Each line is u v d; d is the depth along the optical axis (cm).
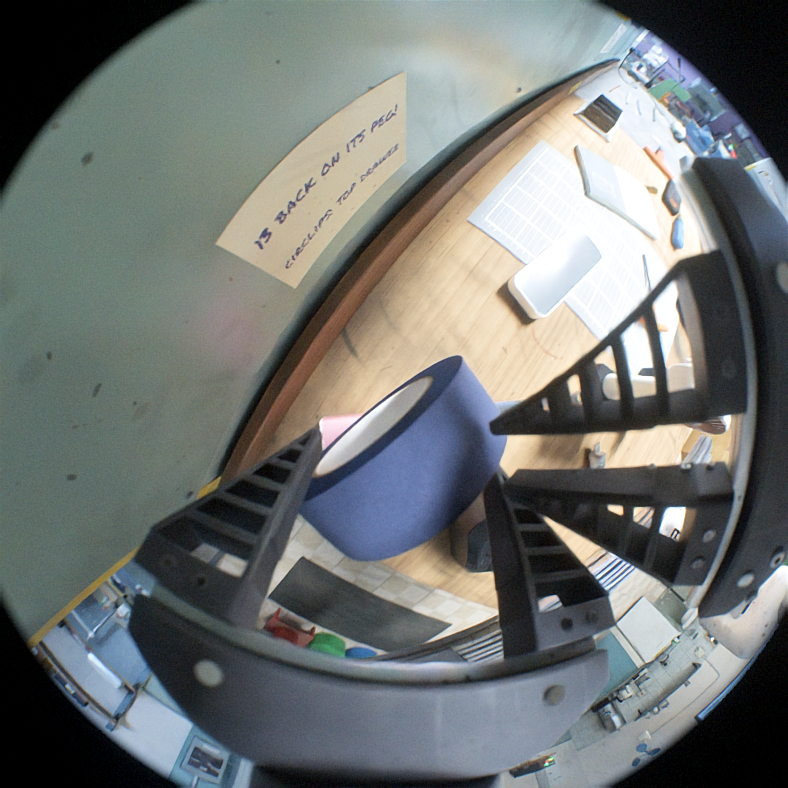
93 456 6.0
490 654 36.3
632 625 130.7
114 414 6.9
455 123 14.2
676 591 125.4
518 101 20.5
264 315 15.4
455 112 12.5
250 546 5.6
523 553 6.7
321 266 17.8
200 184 5.0
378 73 5.4
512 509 8.4
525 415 7.1
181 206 5.0
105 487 7.2
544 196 29.5
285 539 7.0
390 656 38.4
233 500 6.5
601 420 5.2
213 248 7.9
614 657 114.6
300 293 18.0
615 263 30.6
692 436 125.4
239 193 6.9
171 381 10.2
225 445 26.8
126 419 7.8
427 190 23.6
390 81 6.3
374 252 24.5
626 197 27.3
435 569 36.4
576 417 6.1
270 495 7.5
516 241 30.6
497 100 14.0
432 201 24.5
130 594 51.8
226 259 9.0
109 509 7.8
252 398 27.1
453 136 16.2
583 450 34.4
